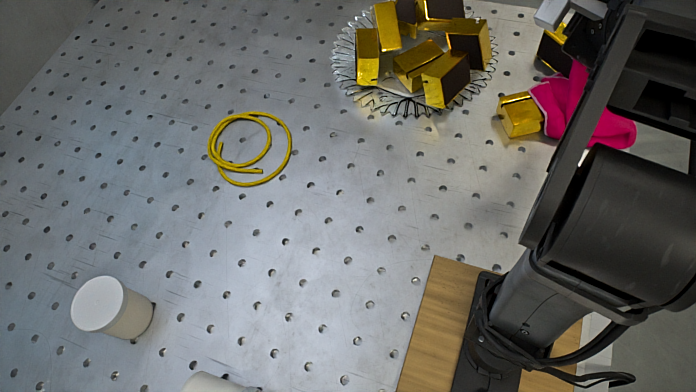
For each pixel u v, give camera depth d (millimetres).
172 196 728
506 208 649
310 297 619
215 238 681
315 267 640
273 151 748
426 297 588
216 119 798
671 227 184
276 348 591
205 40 905
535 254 254
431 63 743
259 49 873
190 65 875
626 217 190
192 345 606
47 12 1174
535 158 683
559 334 366
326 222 685
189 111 815
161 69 879
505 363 478
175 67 877
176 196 728
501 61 785
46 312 654
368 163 714
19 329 646
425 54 754
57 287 672
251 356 589
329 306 610
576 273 273
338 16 892
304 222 677
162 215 713
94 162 784
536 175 669
